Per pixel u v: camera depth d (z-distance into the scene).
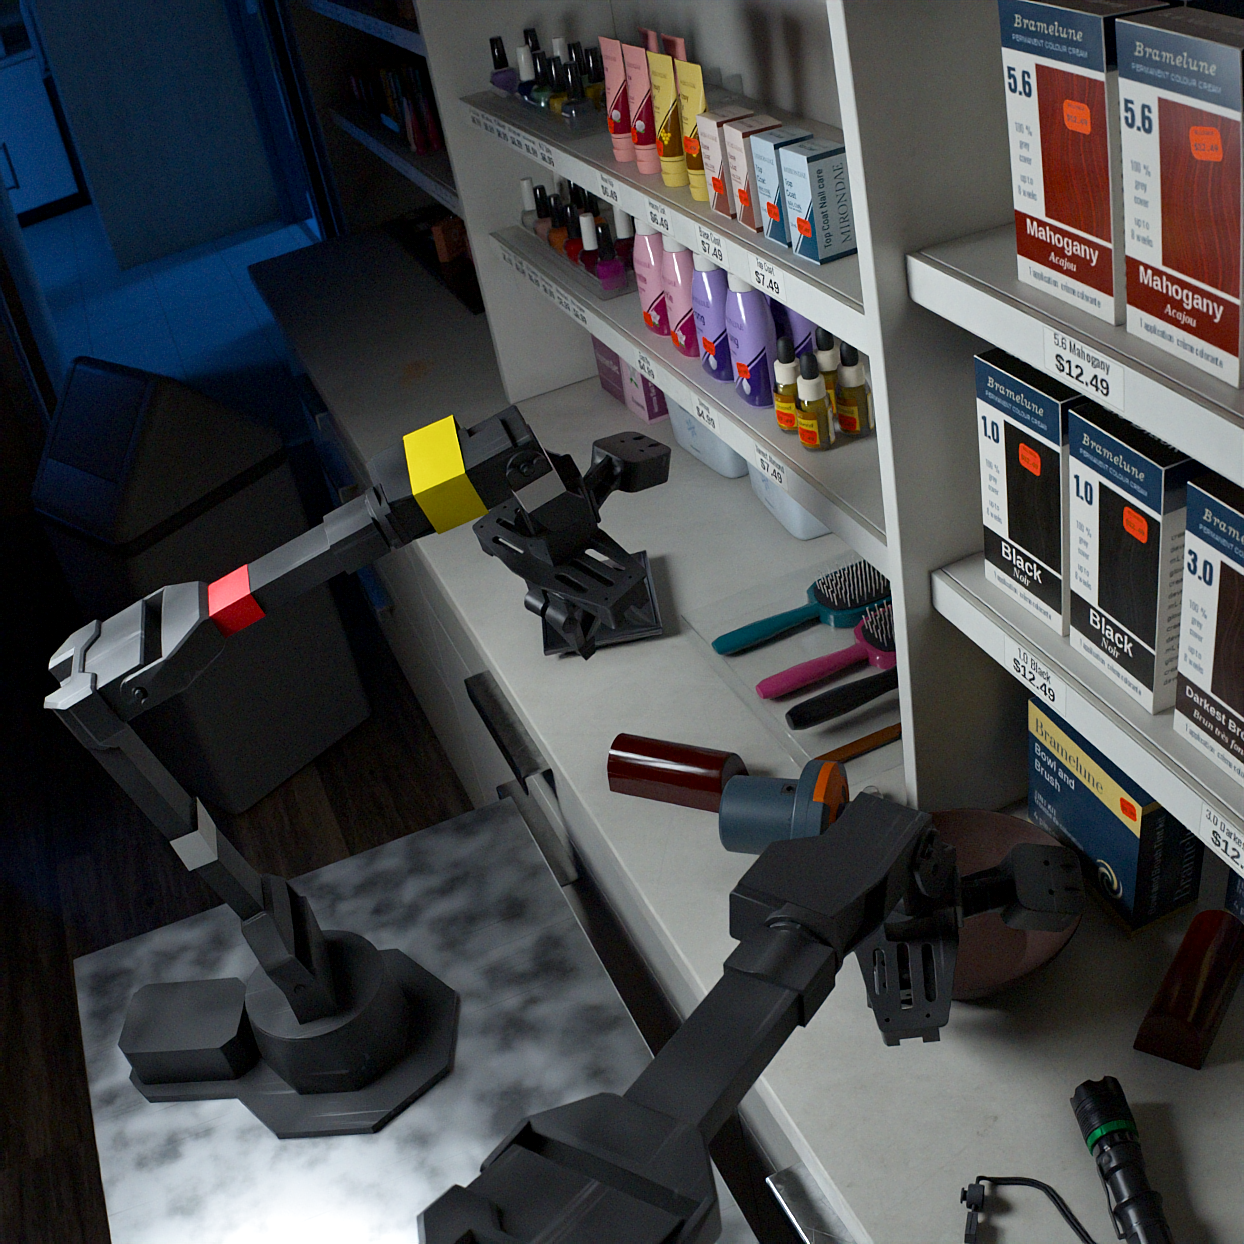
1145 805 0.912
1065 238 0.718
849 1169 0.877
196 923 1.384
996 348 0.857
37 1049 2.267
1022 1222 0.818
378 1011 1.159
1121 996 0.944
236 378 4.569
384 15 1.927
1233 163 0.576
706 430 1.614
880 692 1.228
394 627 2.635
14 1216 1.978
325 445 2.471
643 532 1.568
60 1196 2.002
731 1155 1.326
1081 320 0.722
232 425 2.428
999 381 0.838
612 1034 1.184
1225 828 0.729
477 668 1.739
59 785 2.885
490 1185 0.591
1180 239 0.632
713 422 1.263
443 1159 1.105
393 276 2.434
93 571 2.489
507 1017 1.220
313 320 2.328
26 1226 1.960
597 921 1.574
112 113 5.589
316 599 2.678
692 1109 0.628
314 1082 1.160
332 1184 1.100
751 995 0.688
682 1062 0.654
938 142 0.808
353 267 2.520
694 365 1.327
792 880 0.742
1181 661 0.759
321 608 2.694
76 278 6.017
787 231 1.033
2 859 2.711
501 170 1.735
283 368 4.556
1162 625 0.769
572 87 1.390
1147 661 0.790
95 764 2.924
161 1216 1.094
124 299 5.580
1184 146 0.602
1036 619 0.900
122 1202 1.110
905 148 0.802
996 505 0.897
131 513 2.324
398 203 2.704
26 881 2.642
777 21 1.309
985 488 0.902
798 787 1.051
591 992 1.227
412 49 1.785
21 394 3.619
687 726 1.280
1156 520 0.734
